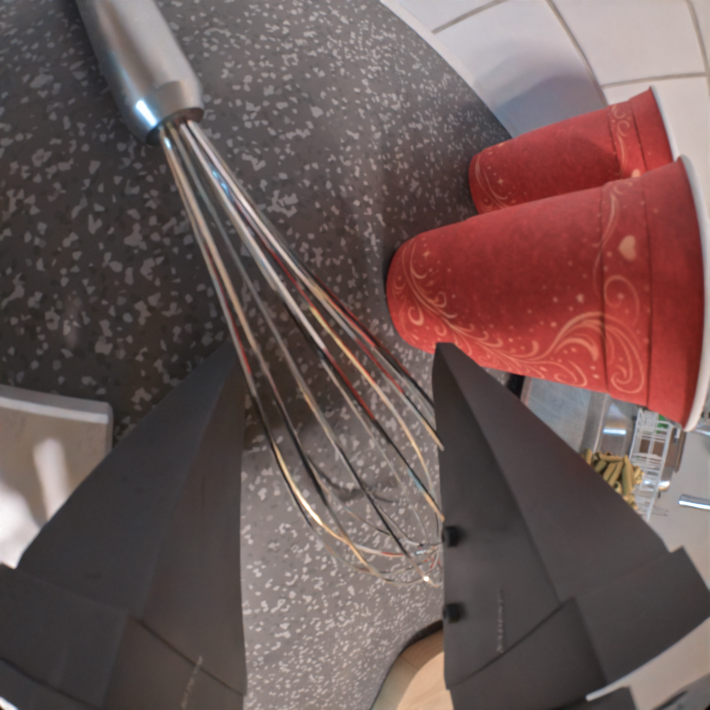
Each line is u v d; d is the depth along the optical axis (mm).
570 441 266
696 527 906
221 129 90
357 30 116
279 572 116
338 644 138
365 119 124
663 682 641
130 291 81
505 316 94
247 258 101
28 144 54
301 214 111
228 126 91
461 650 59
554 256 78
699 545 860
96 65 60
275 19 92
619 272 63
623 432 694
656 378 62
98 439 64
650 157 88
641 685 721
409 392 150
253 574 109
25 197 57
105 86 64
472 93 172
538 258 82
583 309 74
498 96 174
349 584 139
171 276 88
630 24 80
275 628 115
